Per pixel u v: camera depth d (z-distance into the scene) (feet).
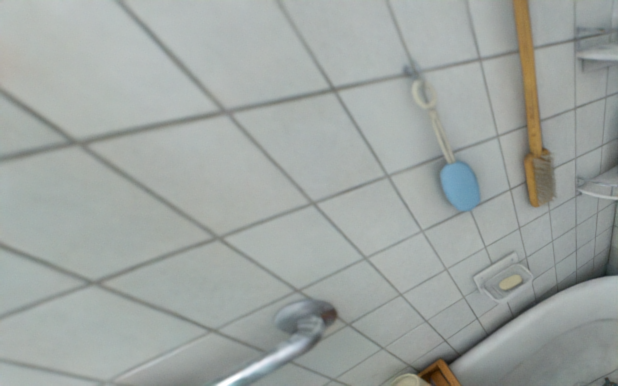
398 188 1.355
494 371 2.788
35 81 0.651
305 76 0.938
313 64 0.935
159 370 1.118
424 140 1.312
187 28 0.744
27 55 0.630
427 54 1.133
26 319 0.831
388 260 1.537
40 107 0.672
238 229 1.044
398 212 1.420
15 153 0.683
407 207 1.444
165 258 0.958
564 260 2.934
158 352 1.084
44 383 0.928
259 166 0.985
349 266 1.411
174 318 1.059
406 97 1.167
